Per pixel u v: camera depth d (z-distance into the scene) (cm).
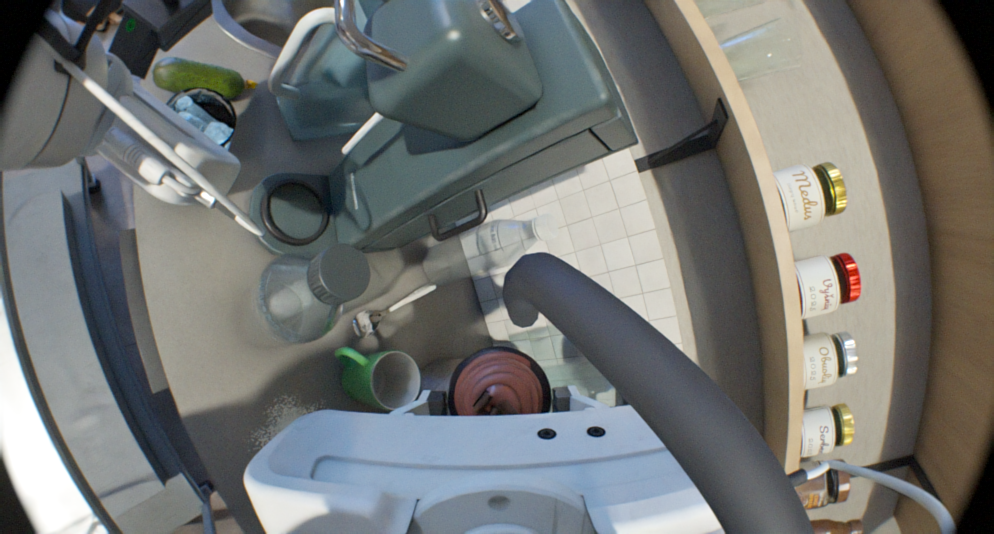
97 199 53.8
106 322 45.3
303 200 39.6
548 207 55.8
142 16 6.9
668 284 46.5
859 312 29.0
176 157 7.6
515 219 60.2
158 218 24.4
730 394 43.5
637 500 7.6
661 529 6.7
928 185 17.6
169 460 50.5
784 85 29.6
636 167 45.8
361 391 36.6
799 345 22.4
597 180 49.7
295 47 25.6
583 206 52.1
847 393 30.8
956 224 13.6
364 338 43.2
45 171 30.0
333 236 42.7
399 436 11.9
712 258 42.3
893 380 25.2
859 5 16.4
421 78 15.5
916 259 21.7
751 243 32.9
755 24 29.0
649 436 10.9
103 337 43.9
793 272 22.0
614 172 47.8
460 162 27.4
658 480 8.3
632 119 44.6
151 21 7.4
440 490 7.8
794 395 23.0
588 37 24.2
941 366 17.6
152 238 23.6
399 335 51.1
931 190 17.2
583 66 19.6
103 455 32.4
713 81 24.0
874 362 27.6
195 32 26.8
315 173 43.8
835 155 27.7
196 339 26.5
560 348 60.4
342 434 11.7
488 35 14.8
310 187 40.0
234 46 32.6
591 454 10.3
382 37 16.0
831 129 27.1
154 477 41.2
